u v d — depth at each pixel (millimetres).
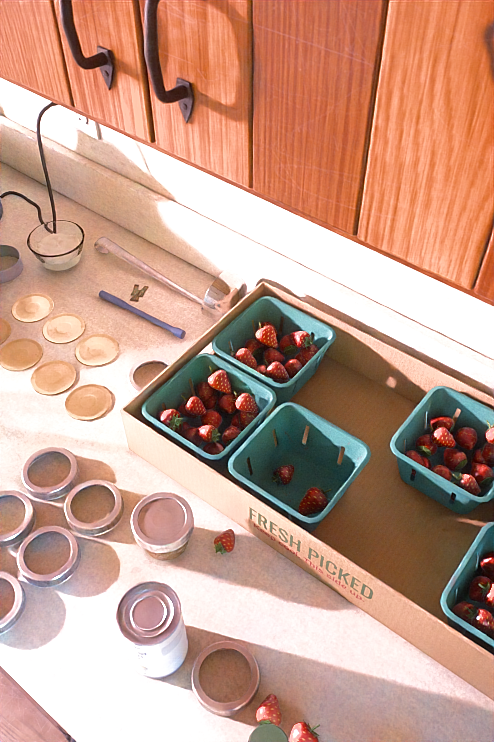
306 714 745
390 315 986
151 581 735
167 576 846
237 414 954
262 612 816
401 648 788
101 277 1193
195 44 489
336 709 748
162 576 846
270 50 452
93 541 877
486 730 733
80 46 528
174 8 481
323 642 793
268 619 811
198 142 548
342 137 457
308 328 1022
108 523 875
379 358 995
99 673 774
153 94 547
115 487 908
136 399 916
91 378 1048
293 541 817
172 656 740
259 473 919
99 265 1213
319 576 832
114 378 1048
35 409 1012
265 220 1054
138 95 559
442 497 877
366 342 991
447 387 927
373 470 934
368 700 753
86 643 795
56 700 756
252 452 887
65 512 885
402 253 485
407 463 868
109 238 1260
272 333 1002
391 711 746
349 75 426
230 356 966
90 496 918
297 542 812
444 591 748
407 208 459
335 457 910
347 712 746
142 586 736
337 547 863
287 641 795
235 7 448
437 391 928
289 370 992
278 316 1048
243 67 474
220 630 803
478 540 785
